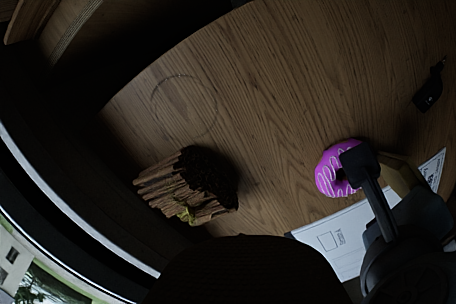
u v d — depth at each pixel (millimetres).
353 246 420
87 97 306
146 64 561
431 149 248
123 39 303
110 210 271
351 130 241
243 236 131
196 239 405
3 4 64
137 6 213
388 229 91
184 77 215
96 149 280
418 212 98
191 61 205
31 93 188
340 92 214
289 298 66
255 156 272
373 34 167
